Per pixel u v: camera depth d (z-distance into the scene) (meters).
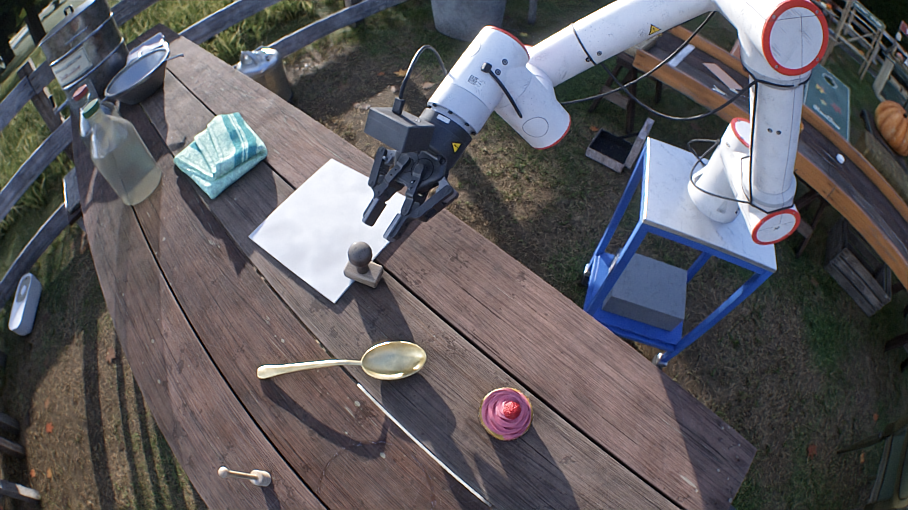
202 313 0.560
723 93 1.555
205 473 0.434
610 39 0.505
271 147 0.750
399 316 0.558
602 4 3.070
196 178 0.682
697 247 0.795
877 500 0.609
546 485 0.437
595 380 0.505
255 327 0.550
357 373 0.516
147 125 0.847
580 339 0.536
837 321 1.400
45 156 1.364
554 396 0.497
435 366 0.521
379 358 0.521
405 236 0.627
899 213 1.216
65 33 0.716
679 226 0.785
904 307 1.390
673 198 0.827
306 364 0.498
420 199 0.521
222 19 1.865
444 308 0.564
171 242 0.634
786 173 0.496
